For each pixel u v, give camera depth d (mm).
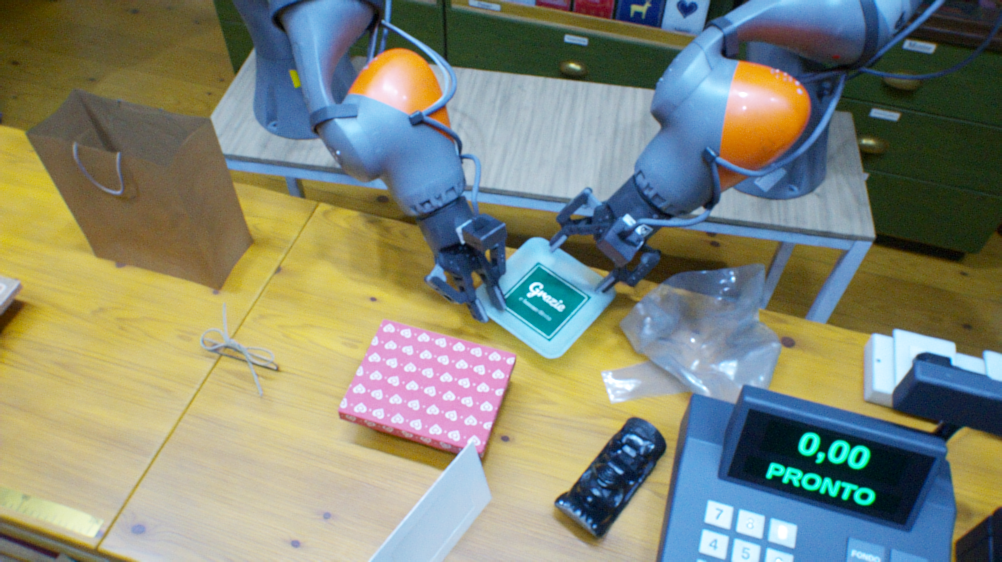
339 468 994
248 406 1049
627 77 2427
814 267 2440
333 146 959
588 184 1507
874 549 862
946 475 905
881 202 2314
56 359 1092
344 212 1285
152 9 3316
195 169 1054
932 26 1885
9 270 1195
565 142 1585
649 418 1047
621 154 1565
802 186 1479
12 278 1185
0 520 965
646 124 1626
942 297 2371
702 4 2225
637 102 1673
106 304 1156
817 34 850
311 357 1101
